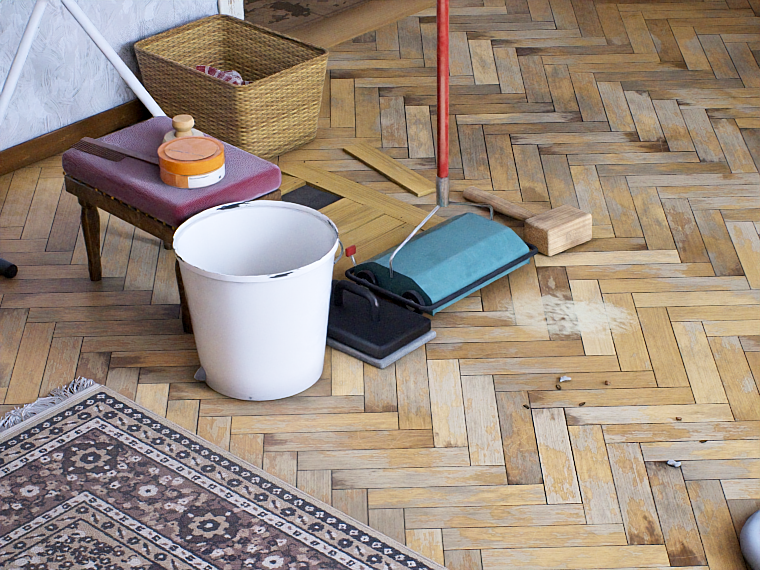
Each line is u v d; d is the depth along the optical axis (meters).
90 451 3.193
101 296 3.667
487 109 4.402
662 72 4.574
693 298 3.623
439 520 3.021
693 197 3.993
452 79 4.558
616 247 3.806
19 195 4.053
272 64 4.318
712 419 3.260
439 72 3.498
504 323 3.553
